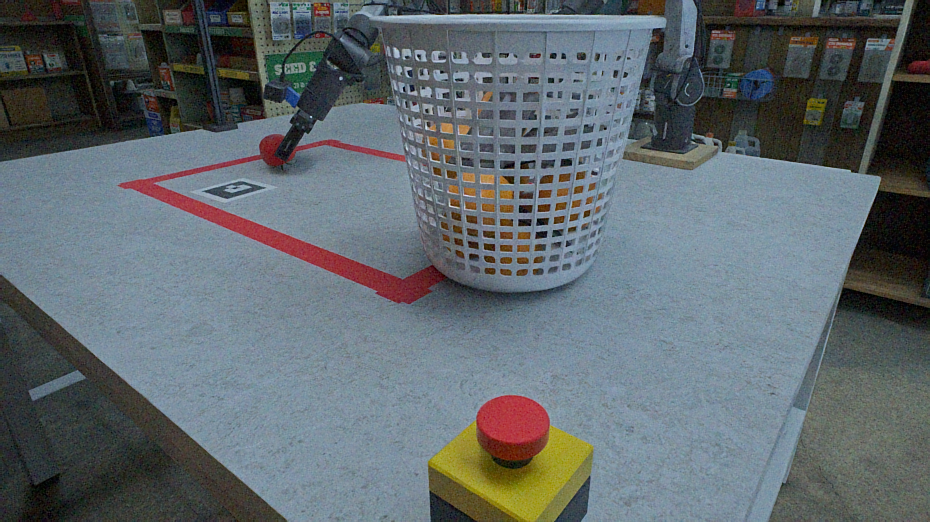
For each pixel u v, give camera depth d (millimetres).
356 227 778
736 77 3307
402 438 398
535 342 512
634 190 935
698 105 3726
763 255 691
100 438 1407
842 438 1407
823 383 1612
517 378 462
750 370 472
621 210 843
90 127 4869
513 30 431
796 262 672
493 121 482
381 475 367
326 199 891
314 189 940
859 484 1272
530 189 513
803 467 1318
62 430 1433
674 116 1080
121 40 4804
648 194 915
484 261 558
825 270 651
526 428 295
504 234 576
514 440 287
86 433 1423
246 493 365
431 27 449
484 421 300
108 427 1444
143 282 623
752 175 1018
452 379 461
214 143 1255
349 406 430
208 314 558
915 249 2162
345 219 807
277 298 589
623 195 910
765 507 943
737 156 1147
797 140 3443
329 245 719
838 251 702
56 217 815
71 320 548
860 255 2151
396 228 775
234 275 639
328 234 754
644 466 374
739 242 729
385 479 363
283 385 454
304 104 1000
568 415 420
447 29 443
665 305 575
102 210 843
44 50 4577
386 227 778
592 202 553
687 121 1092
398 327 536
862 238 2257
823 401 1539
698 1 899
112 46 4707
